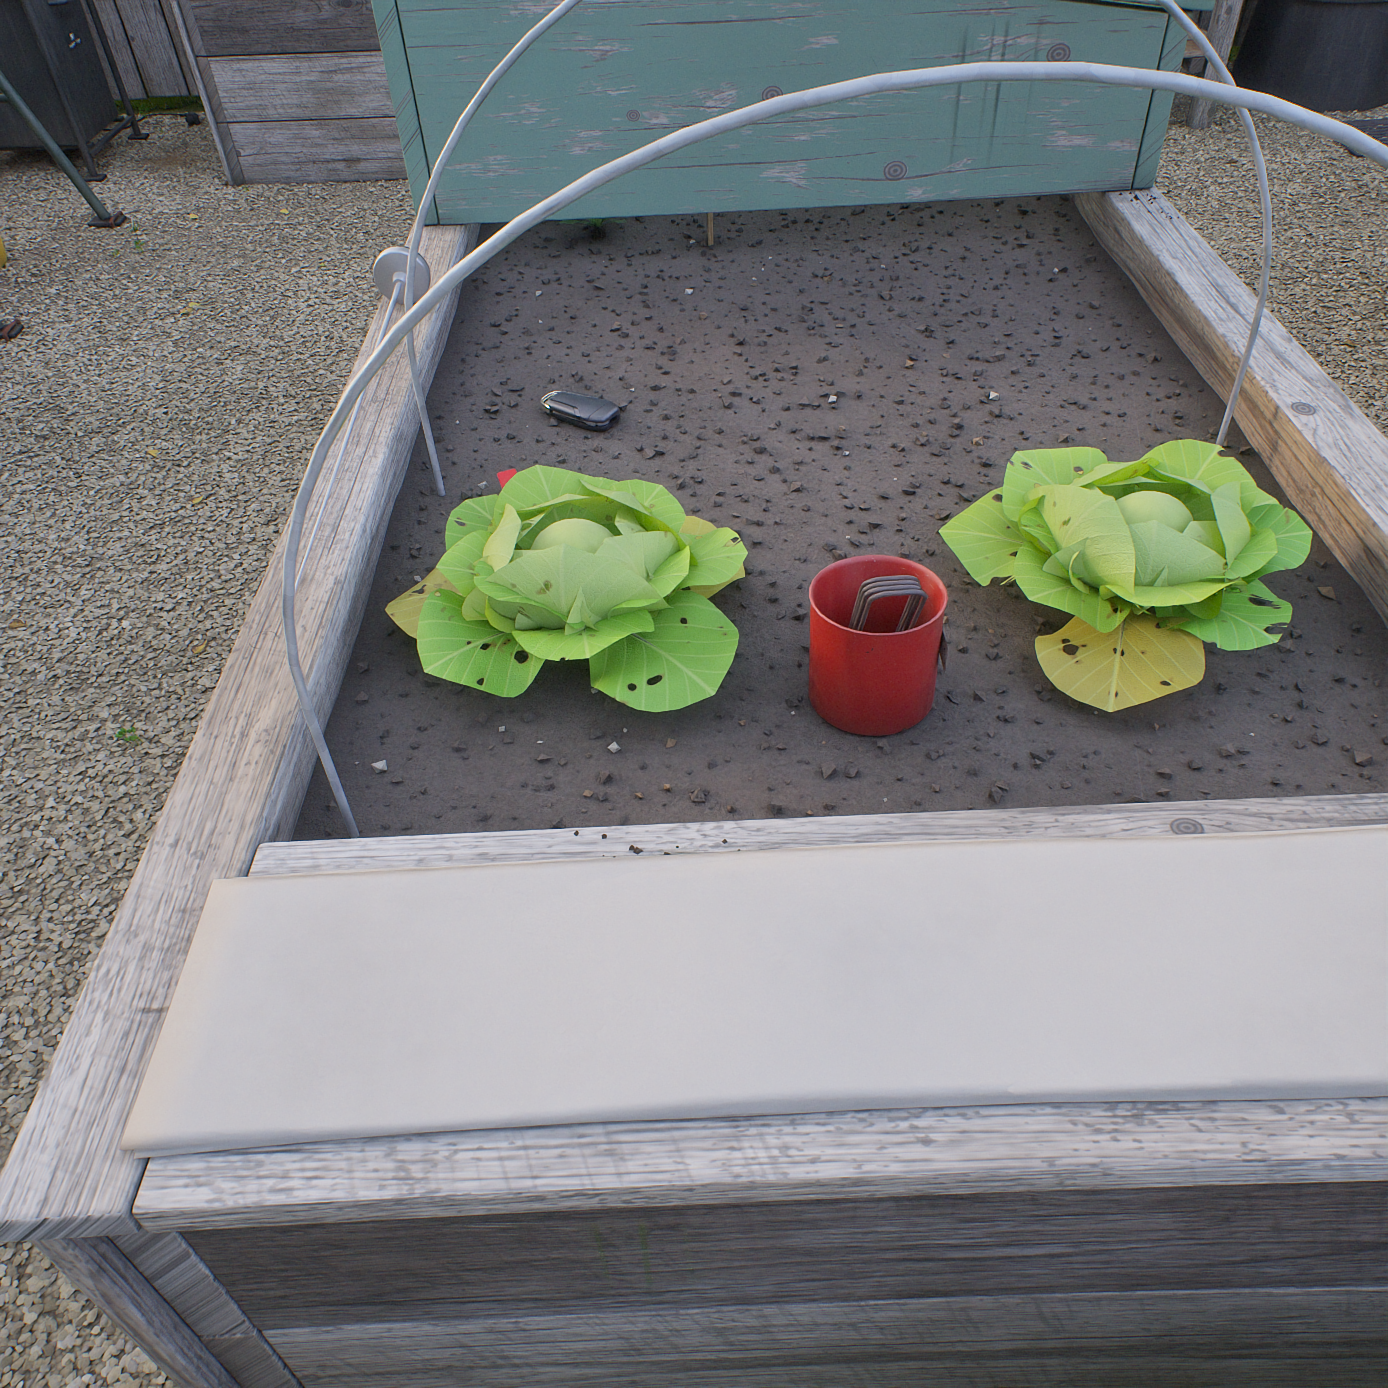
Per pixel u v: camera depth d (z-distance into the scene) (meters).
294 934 0.570
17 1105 1.298
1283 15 3.618
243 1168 0.488
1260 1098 0.493
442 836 0.620
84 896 1.514
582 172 1.253
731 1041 0.513
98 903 1.512
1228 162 3.382
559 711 0.771
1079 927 0.555
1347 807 0.612
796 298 1.248
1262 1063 0.501
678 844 0.610
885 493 0.944
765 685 0.785
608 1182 0.477
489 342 1.193
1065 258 1.299
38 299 2.964
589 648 0.720
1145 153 1.257
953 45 1.181
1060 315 1.189
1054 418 1.032
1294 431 0.903
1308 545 0.773
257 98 3.404
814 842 0.607
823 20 1.162
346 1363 0.659
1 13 3.364
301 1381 0.676
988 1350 0.674
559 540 0.771
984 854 0.592
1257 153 0.808
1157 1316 0.643
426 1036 0.525
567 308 1.245
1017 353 1.132
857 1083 0.499
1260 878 0.574
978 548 0.819
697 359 1.143
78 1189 0.484
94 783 1.669
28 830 1.613
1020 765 0.715
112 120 3.786
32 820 1.626
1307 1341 0.673
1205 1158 0.476
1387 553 0.790
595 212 1.281
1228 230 3.024
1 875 1.551
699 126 0.431
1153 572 0.744
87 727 1.760
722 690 0.782
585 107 1.209
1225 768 0.710
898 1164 0.478
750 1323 0.637
